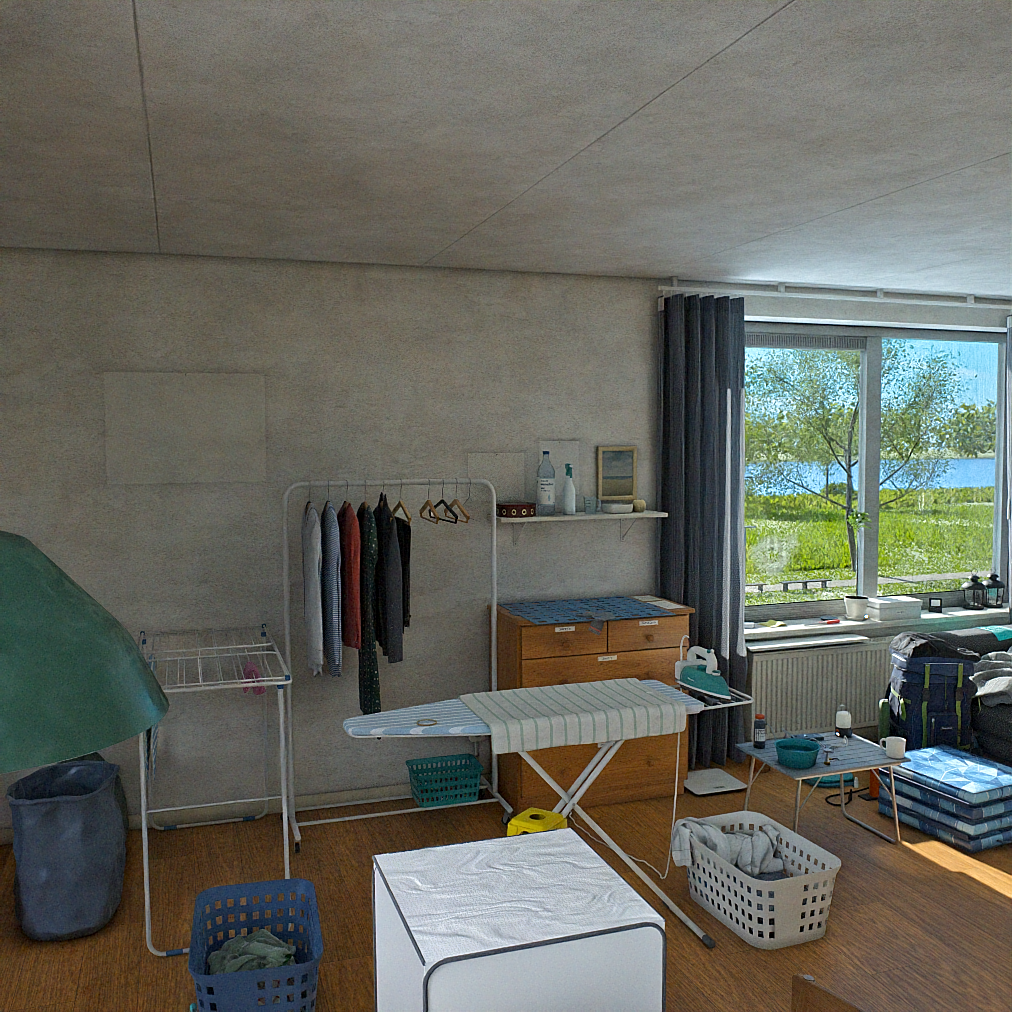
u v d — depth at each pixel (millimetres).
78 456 4281
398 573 4213
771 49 2081
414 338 4732
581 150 2824
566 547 5054
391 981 1614
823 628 5551
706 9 1884
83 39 1997
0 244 4074
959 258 4529
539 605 4869
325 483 4308
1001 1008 2983
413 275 4712
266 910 3673
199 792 4535
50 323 4211
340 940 3451
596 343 5039
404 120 2546
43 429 4229
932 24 1945
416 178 3120
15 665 771
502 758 4771
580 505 5065
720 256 4490
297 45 2049
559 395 4991
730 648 5276
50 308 4208
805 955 3324
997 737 4944
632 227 3866
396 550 4203
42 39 1992
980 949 3339
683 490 5036
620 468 5105
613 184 3207
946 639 5374
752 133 2665
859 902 3702
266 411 4529
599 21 1940
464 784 4503
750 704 5326
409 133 2656
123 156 2837
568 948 1329
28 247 4147
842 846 4219
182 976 3210
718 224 3814
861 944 3390
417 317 4730
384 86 2297
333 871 4012
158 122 2536
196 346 4412
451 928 1353
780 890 3332
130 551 4375
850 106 2442
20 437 4201
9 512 4205
